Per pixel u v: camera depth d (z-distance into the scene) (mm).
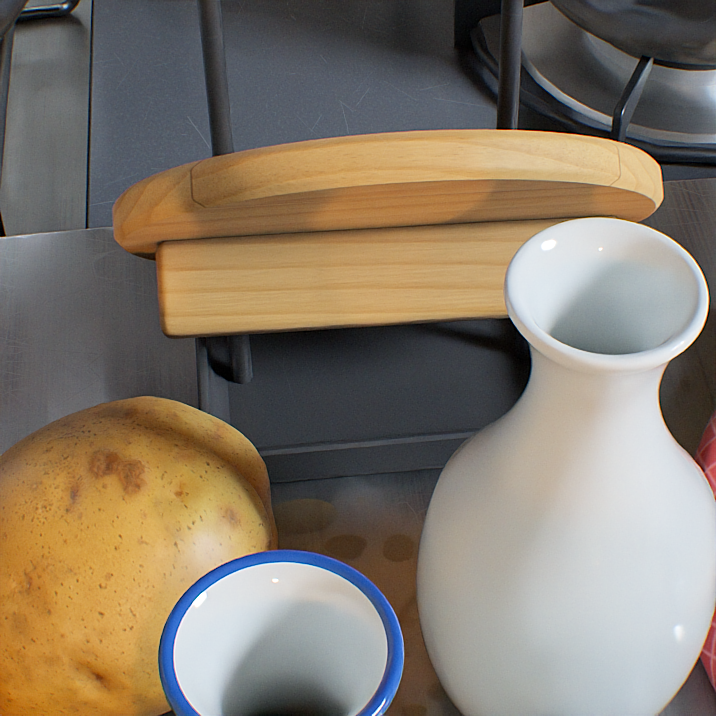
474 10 686
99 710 362
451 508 348
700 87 674
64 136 898
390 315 415
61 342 480
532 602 333
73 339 481
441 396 458
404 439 433
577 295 319
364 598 259
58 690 355
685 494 338
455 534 344
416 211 396
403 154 355
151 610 349
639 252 313
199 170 369
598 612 331
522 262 307
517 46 442
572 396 307
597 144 373
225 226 399
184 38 702
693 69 669
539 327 308
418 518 435
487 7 685
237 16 718
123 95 677
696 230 507
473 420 452
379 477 445
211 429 384
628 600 332
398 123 667
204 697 254
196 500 358
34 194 867
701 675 401
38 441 369
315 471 438
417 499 440
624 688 345
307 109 674
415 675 403
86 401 465
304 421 453
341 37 706
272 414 455
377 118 669
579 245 314
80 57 946
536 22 706
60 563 348
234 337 449
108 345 479
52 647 349
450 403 457
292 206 377
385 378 463
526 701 349
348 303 414
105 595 347
